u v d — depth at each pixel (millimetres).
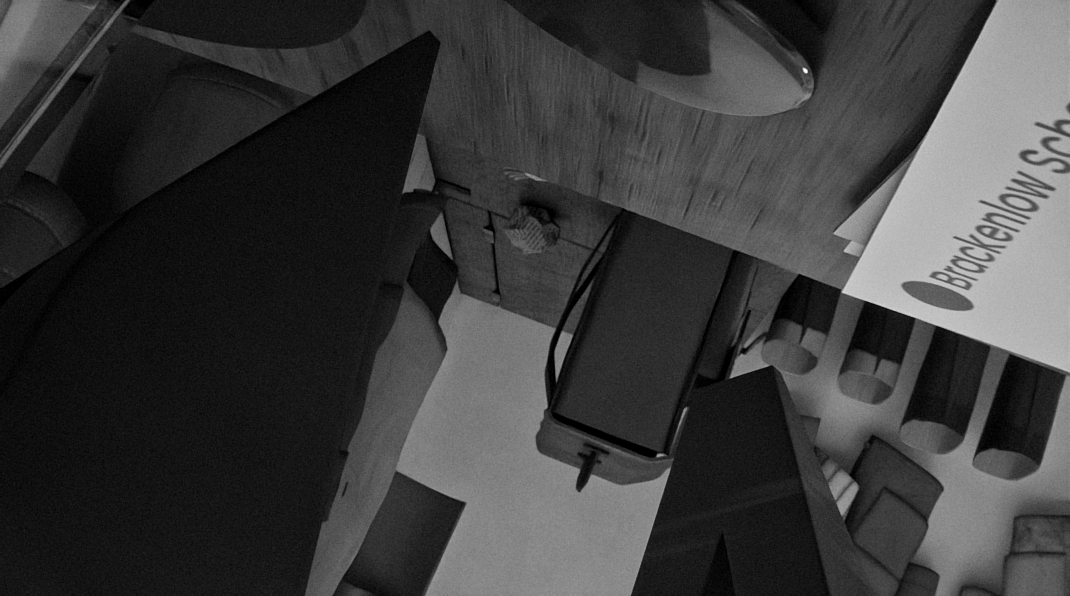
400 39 223
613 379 1405
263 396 82
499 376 2386
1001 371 2389
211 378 79
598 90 213
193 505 72
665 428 1398
